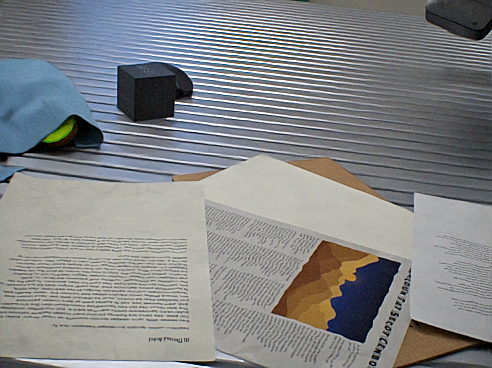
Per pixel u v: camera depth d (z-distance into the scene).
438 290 0.615
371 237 0.694
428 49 1.479
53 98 0.844
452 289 0.618
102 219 0.688
